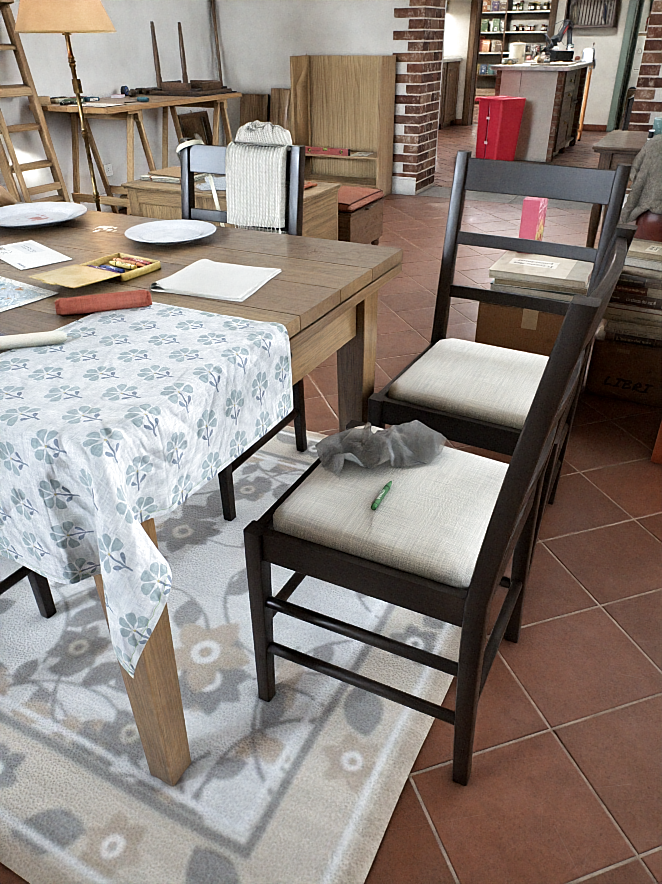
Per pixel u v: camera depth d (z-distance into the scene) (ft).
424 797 3.911
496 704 4.450
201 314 3.707
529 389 5.005
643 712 4.387
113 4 16.000
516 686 4.572
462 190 5.458
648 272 7.383
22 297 3.976
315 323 3.877
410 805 3.872
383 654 4.779
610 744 4.191
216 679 4.607
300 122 18.680
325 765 4.057
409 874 3.552
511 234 15.018
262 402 3.462
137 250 4.860
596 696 4.498
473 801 3.887
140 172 18.001
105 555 2.549
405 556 3.460
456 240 5.624
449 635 4.931
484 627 3.309
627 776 4.009
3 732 4.271
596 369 8.090
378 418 5.122
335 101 18.593
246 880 3.506
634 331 7.700
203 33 18.947
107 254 4.776
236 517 6.165
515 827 3.757
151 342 3.370
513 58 23.211
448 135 30.247
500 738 4.234
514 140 22.498
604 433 7.474
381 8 17.037
